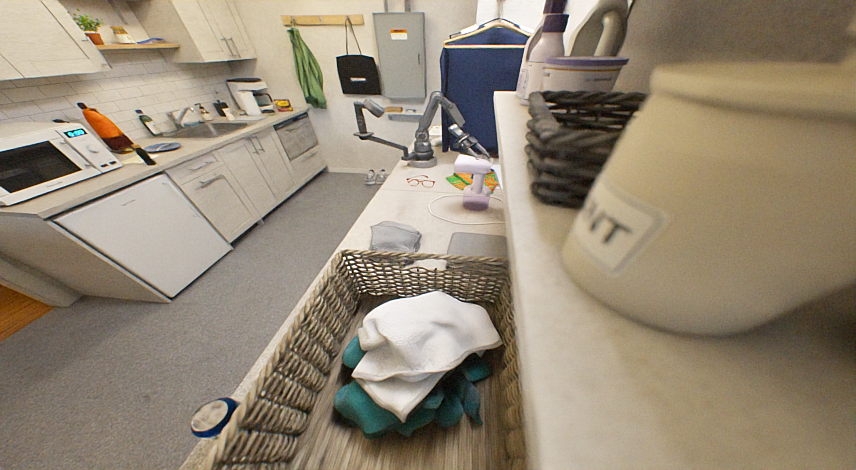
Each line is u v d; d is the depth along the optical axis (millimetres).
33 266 1543
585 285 188
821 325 169
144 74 1971
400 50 2285
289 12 2250
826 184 89
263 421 401
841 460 115
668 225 128
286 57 2508
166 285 1677
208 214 1897
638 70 592
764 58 328
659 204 128
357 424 486
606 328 168
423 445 484
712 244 120
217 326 1592
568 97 381
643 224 137
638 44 603
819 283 118
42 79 1517
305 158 2919
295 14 2255
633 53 620
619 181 147
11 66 1219
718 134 103
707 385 140
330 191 2993
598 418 128
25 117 1475
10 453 1107
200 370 1381
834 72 106
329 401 543
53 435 1156
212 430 424
